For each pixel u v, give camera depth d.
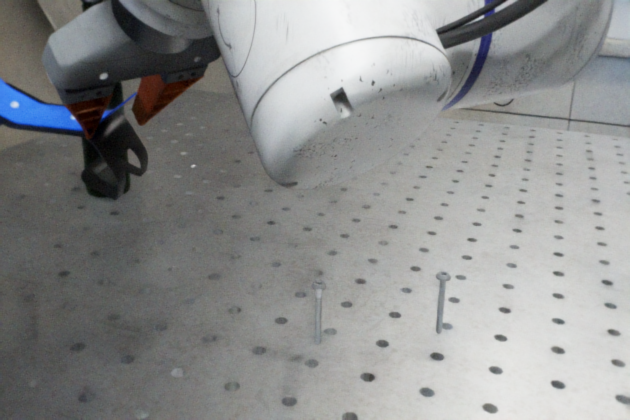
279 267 0.712
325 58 0.267
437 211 0.877
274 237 0.784
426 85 0.283
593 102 2.027
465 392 0.524
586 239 0.808
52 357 0.552
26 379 0.524
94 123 0.531
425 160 1.085
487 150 1.147
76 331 0.589
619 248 0.786
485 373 0.548
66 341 0.574
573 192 0.961
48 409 0.492
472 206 0.898
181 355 0.558
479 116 2.161
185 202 0.880
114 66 0.462
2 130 1.862
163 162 1.034
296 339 0.584
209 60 0.529
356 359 0.559
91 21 0.444
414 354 0.569
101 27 0.444
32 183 0.929
